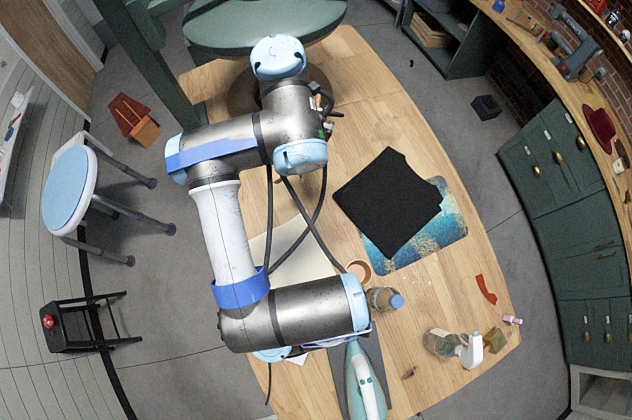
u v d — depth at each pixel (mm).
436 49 1896
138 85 1902
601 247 832
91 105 1873
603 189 790
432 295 675
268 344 255
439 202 742
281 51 234
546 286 1428
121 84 1927
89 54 1740
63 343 691
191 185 246
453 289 679
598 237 877
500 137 1768
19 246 740
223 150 241
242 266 263
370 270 642
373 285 684
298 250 707
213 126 246
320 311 257
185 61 1963
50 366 654
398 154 789
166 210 1558
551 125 1039
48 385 556
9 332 447
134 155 1678
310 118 253
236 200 271
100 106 1856
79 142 1232
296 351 459
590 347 906
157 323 1351
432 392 591
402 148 800
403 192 747
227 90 863
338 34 962
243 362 1313
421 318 657
